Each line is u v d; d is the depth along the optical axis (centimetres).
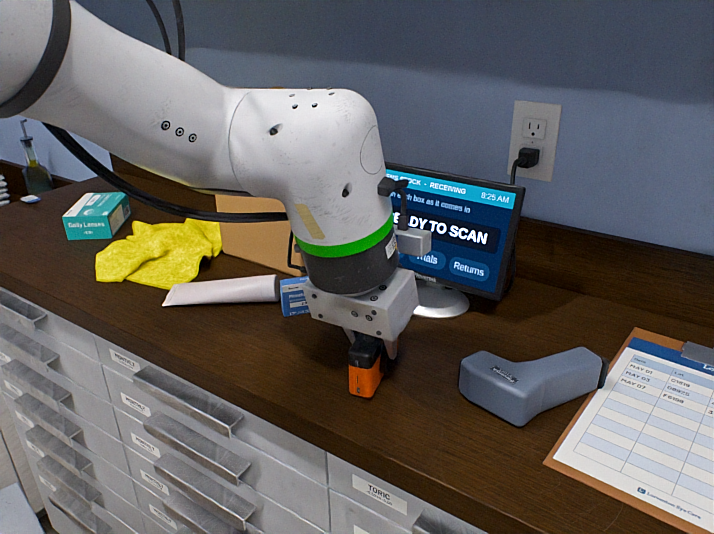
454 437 64.6
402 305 63.4
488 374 66.1
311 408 69.2
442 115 95.0
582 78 80.9
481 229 81.7
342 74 102.7
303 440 73.7
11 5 35.1
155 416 92.3
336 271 58.1
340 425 66.6
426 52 92.3
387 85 98.5
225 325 85.5
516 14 82.5
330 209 53.2
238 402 74.8
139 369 91.6
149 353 83.2
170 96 48.3
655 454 61.3
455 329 83.4
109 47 43.2
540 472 59.9
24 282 98.6
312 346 80.4
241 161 53.6
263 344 81.1
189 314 88.4
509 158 90.8
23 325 104.0
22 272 101.8
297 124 50.4
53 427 116.3
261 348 80.2
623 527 54.0
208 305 90.7
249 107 53.3
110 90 43.8
